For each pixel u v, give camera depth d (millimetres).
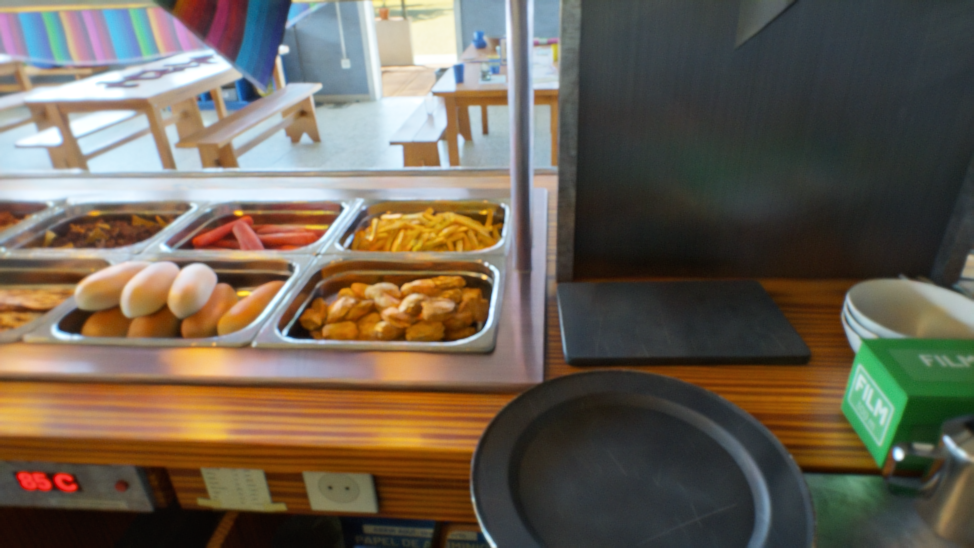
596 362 731
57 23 1091
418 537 1034
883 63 761
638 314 810
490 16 6013
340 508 725
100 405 707
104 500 752
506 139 4945
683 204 872
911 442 512
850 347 751
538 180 1352
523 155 847
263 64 687
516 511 534
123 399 715
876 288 731
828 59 764
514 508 536
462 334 857
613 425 639
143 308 859
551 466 591
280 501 742
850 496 550
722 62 777
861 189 839
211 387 729
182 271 936
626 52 782
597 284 888
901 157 814
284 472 717
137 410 696
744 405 664
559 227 878
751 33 679
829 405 658
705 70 783
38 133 5309
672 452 602
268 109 4231
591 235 908
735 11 748
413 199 1224
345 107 6277
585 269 936
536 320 812
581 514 539
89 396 723
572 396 668
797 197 852
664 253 911
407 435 642
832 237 875
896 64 760
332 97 6533
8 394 732
